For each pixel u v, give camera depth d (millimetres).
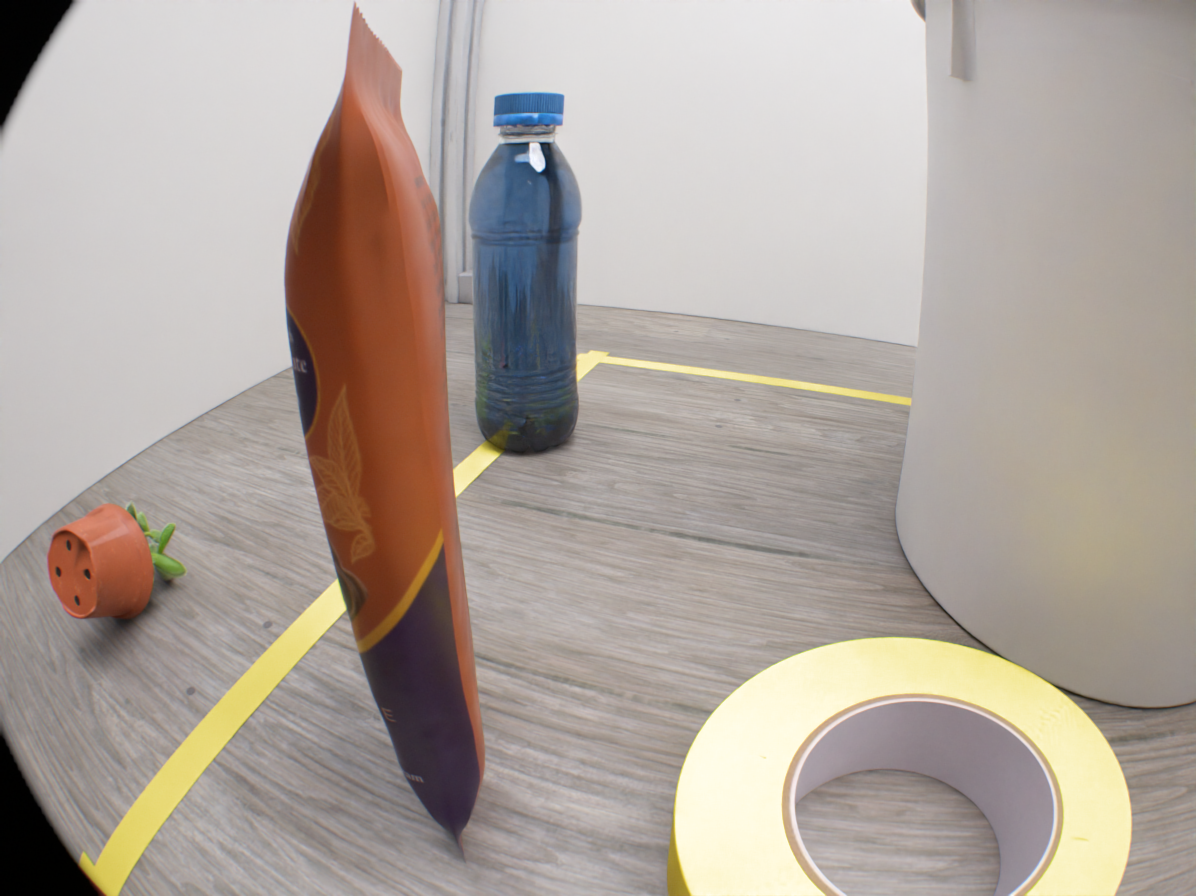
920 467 277
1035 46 150
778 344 620
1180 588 162
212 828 120
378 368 86
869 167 592
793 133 597
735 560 292
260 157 400
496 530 301
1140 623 175
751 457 391
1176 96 112
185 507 281
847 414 464
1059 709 155
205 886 97
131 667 167
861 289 646
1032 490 202
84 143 207
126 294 295
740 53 573
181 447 345
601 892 137
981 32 173
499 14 601
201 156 333
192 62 283
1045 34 144
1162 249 137
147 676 167
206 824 120
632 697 211
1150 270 143
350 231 76
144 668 170
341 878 123
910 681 174
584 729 195
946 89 210
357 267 79
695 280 685
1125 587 176
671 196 653
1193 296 133
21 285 184
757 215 641
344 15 432
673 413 446
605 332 623
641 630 245
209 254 373
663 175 646
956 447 241
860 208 612
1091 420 175
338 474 92
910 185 589
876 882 139
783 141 603
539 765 179
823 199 618
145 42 223
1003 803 149
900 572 286
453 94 614
